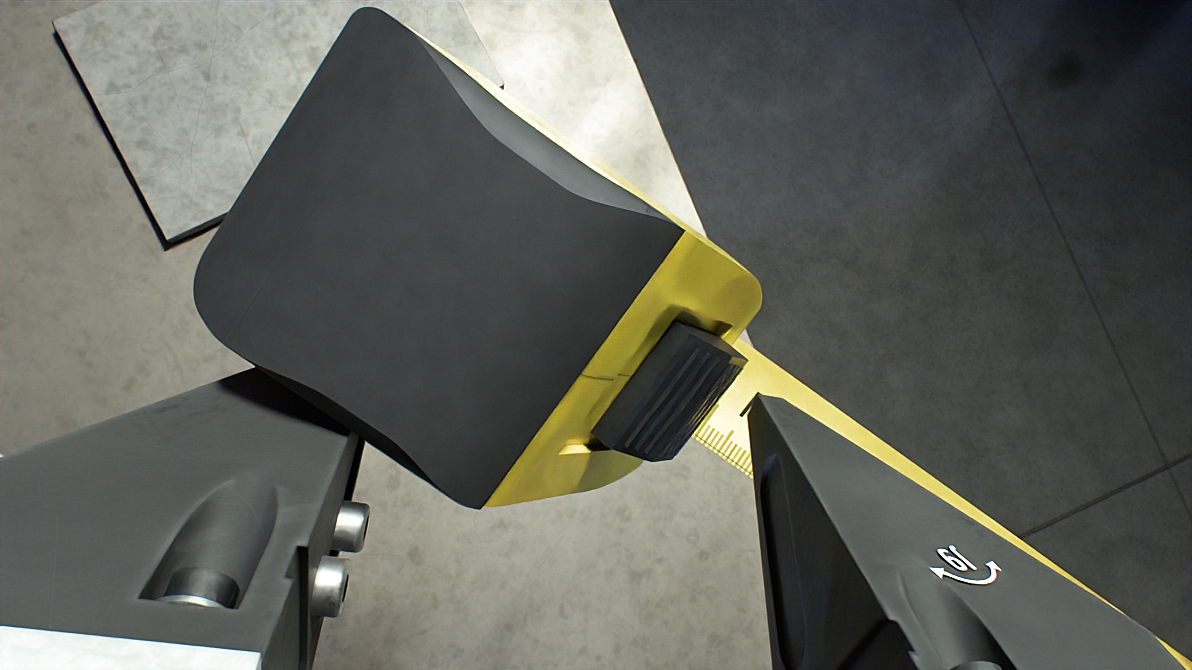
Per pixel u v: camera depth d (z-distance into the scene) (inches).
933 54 54.39
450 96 3.46
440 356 3.62
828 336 50.90
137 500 3.10
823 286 51.28
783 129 52.28
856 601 3.63
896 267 52.10
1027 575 3.89
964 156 53.73
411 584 13.52
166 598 2.69
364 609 13.37
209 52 13.93
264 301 3.72
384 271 3.57
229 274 3.86
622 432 4.57
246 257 3.82
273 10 14.17
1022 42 55.40
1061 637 3.49
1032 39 55.53
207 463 3.40
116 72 13.68
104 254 13.54
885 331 51.44
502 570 13.74
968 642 3.48
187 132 13.71
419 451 3.72
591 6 15.24
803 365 50.45
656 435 4.74
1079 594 3.83
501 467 3.91
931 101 53.93
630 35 51.71
